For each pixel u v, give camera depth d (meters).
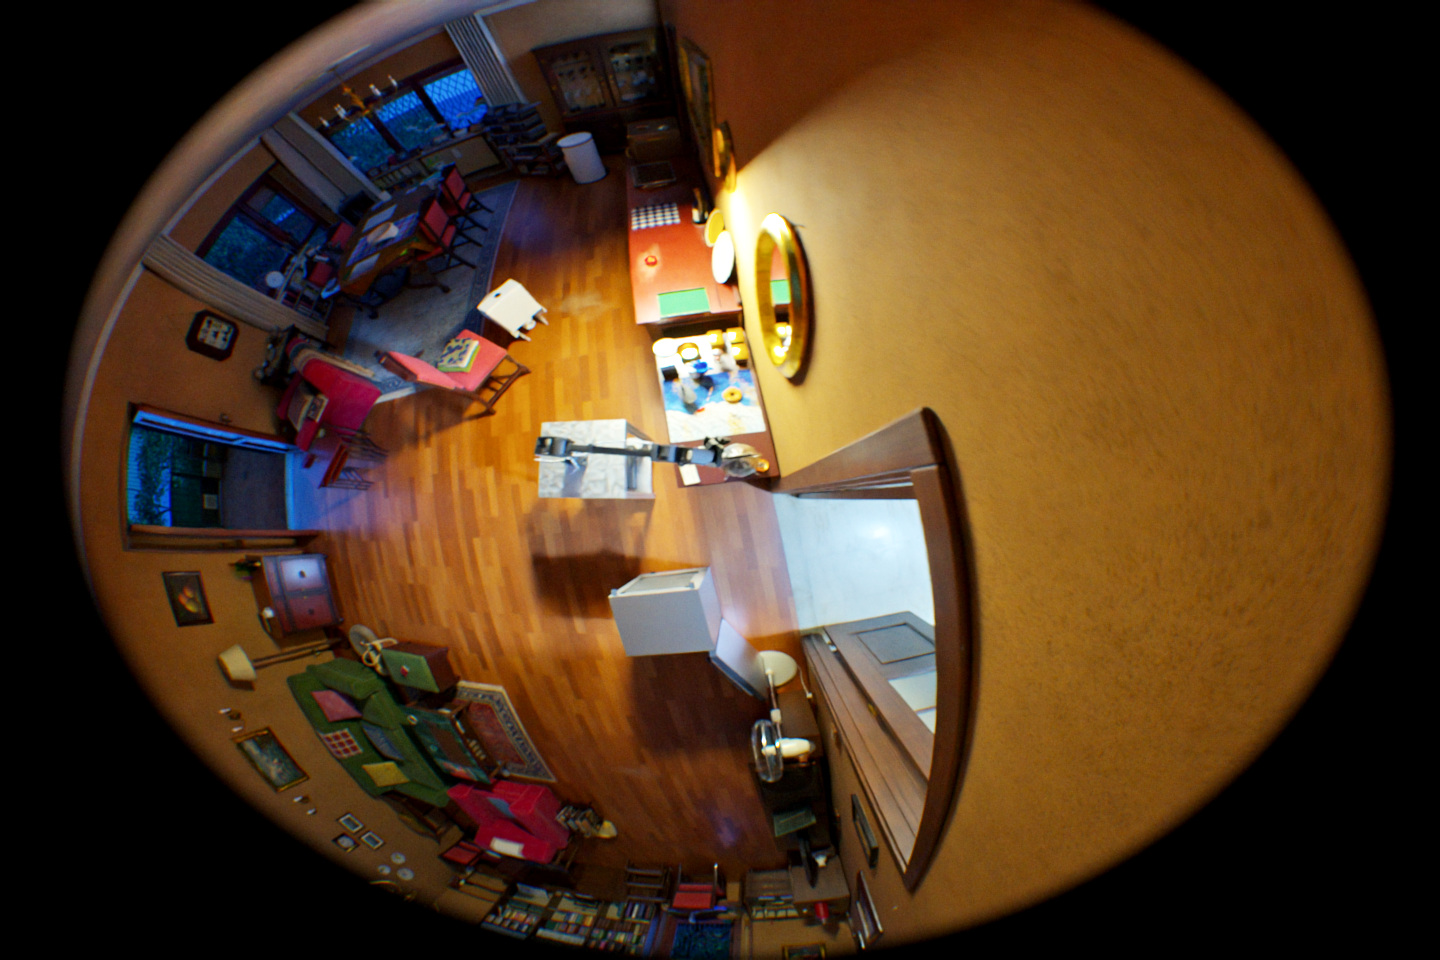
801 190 0.531
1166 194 0.061
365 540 2.485
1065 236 0.139
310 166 1.678
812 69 0.266
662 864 1.492
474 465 2.601
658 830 1.769
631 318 2.809
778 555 2.415
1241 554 0.063
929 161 0.214
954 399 0.322
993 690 0.256
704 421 1.835
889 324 0.413
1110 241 0.111
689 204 1.995
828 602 2.334
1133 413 0.136
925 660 1.472
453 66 1.393
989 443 0.281
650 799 1.911
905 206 0.284
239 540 1.705
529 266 2.986
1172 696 0.068
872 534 2.423
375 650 2.083
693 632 1.688
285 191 1.673
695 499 2.509
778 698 2.068
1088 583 0.170
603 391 2.687
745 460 1.521
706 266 1.873
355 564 2.436
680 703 2.185
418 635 2.299
